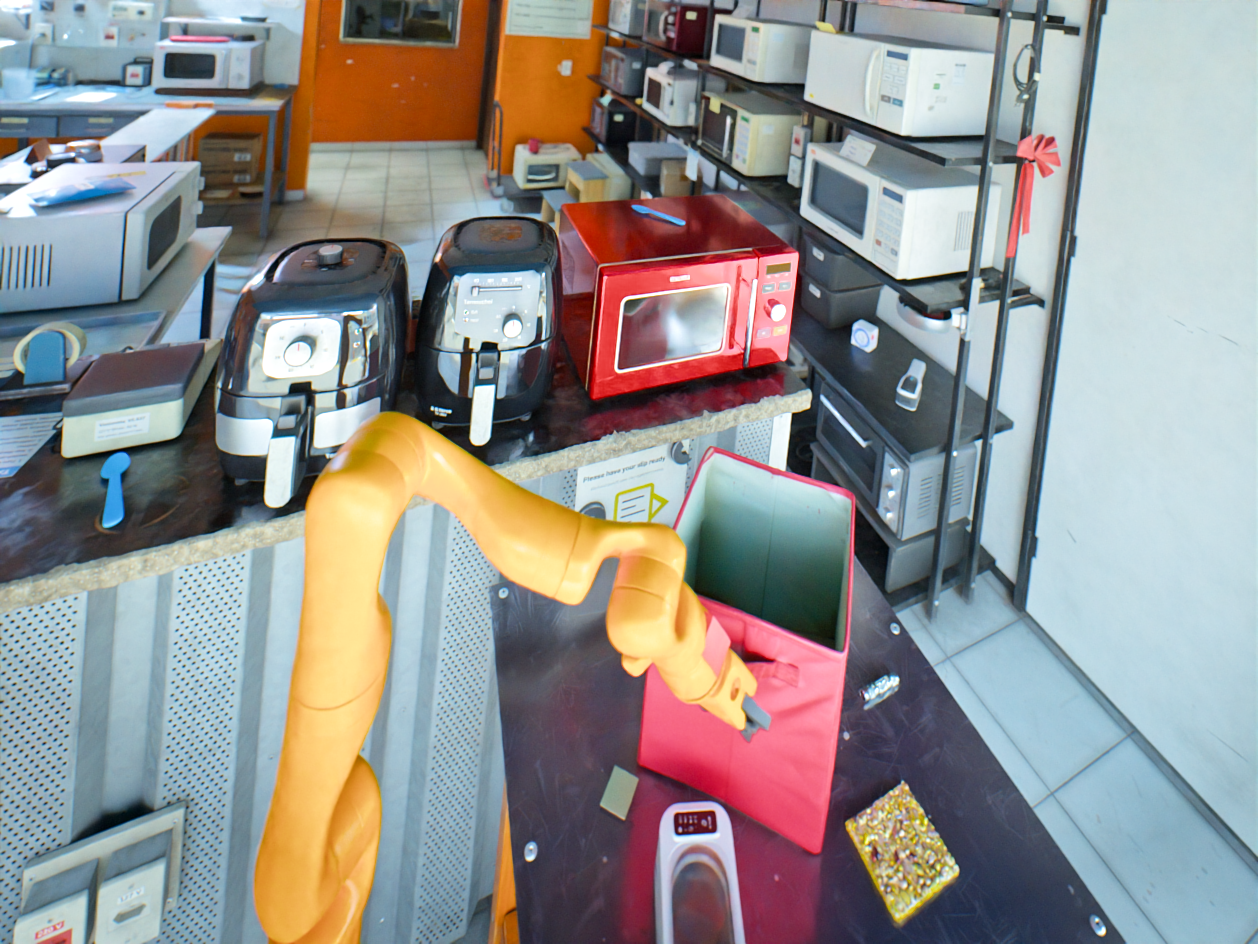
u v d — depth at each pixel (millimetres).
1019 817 864
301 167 4470
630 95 4473
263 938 1048
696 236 1476
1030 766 1542
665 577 635
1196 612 1533
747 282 1386
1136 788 1520
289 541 1017
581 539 636
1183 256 1617
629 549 657
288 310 986
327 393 992
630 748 895
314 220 4179
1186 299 1603
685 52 3700
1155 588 1615
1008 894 787
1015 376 2054
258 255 3638
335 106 5623
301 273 1056
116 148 2424
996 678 1738
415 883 1121
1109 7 1837
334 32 5572
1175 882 1358
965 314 1833
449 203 4714
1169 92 1676
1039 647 1837
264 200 3838
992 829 848
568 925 723
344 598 596
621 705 947
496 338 1140
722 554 1109
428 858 1163
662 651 607
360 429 658
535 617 1062
